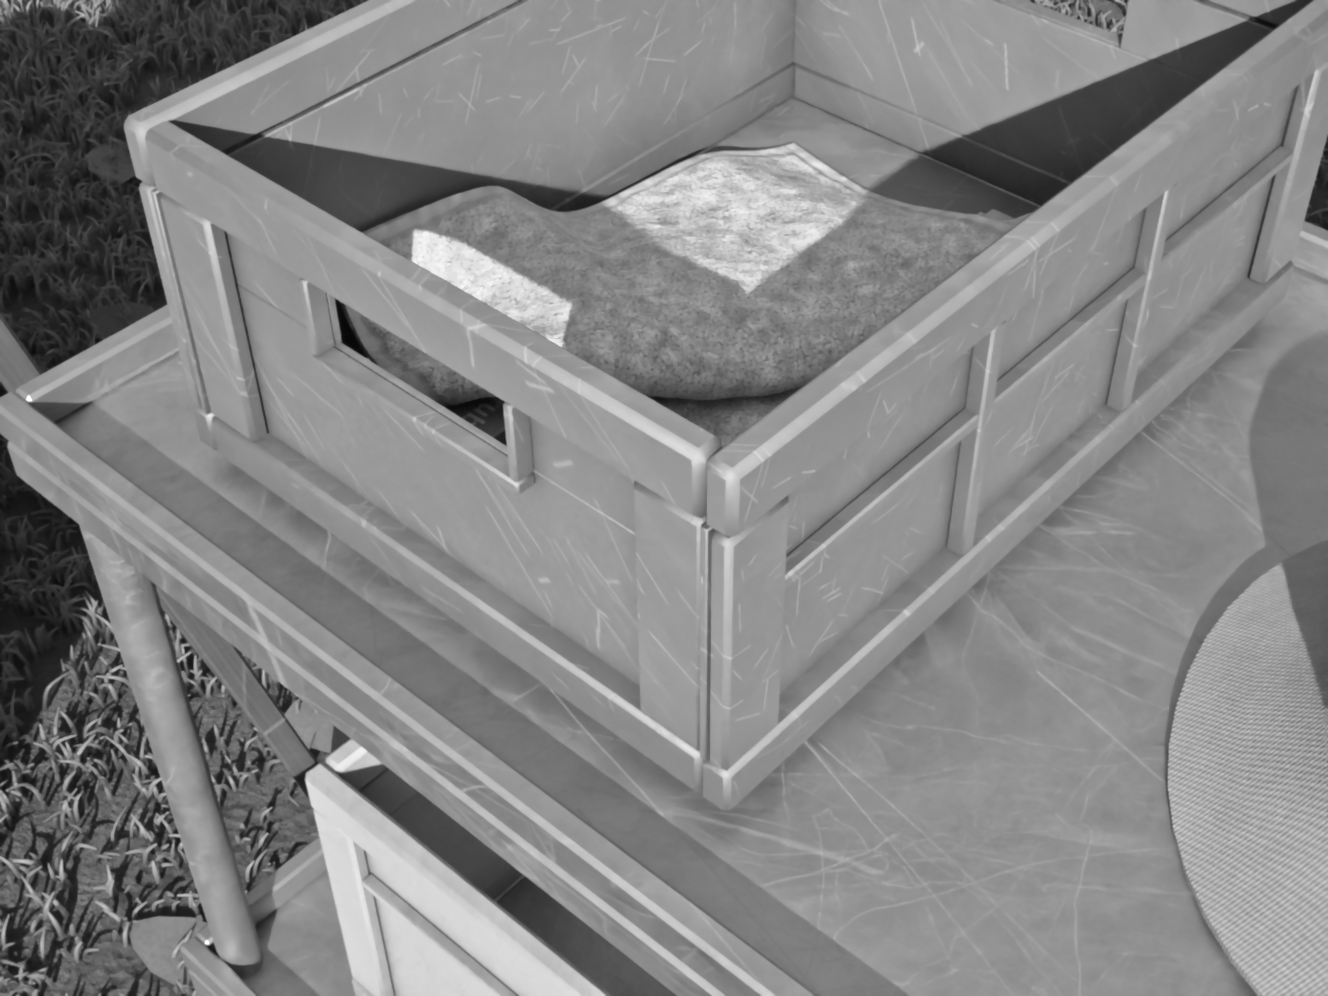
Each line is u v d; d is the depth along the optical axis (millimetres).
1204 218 730
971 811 644
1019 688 685
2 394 1466
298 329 682
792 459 544
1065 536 745
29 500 1683
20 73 2186
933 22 885
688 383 758
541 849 629
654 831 639
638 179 909
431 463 665
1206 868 617
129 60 2235
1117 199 639
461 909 858
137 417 807
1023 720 674
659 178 885
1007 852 630
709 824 641
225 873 1012
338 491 723
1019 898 617
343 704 688
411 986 1005
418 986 996
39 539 1645
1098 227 638
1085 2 2311
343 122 739
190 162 651
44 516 1667
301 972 1082
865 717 676
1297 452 781
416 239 791
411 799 979
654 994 1053
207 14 2360
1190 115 662
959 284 588
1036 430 711
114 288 1886
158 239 701
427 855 875
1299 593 697
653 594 588
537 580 656
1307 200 804
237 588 702
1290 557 719
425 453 664
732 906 616
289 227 624
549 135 841
